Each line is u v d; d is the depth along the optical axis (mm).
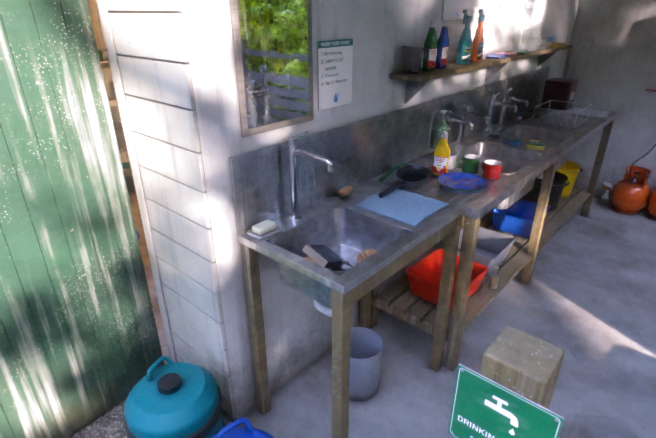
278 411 2038
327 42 1730
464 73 2663
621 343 2433
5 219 1504
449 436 1914
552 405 2059
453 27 2417
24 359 1672
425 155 2540
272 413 2028
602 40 3842
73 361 1836
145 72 1499
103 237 1807
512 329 789
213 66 1397
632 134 3916
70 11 1509
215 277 1651
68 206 1663
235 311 1779
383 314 2673
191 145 1453
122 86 1637
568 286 2927
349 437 1912
